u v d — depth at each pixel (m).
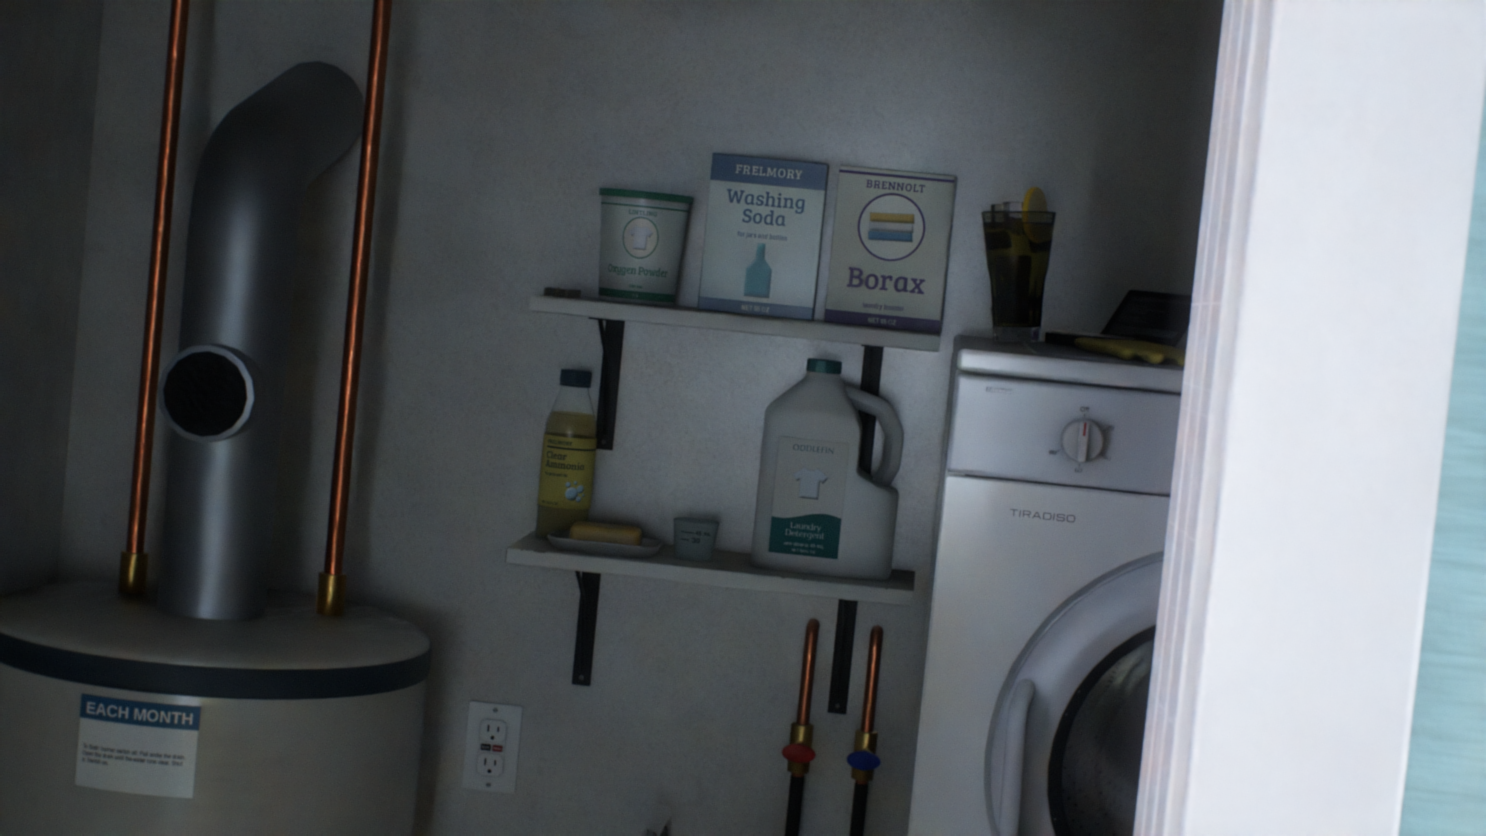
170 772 2.734
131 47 3.251
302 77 3.121
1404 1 0.995
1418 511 1.006
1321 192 1.002
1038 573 2.534
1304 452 1.008
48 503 3.236
